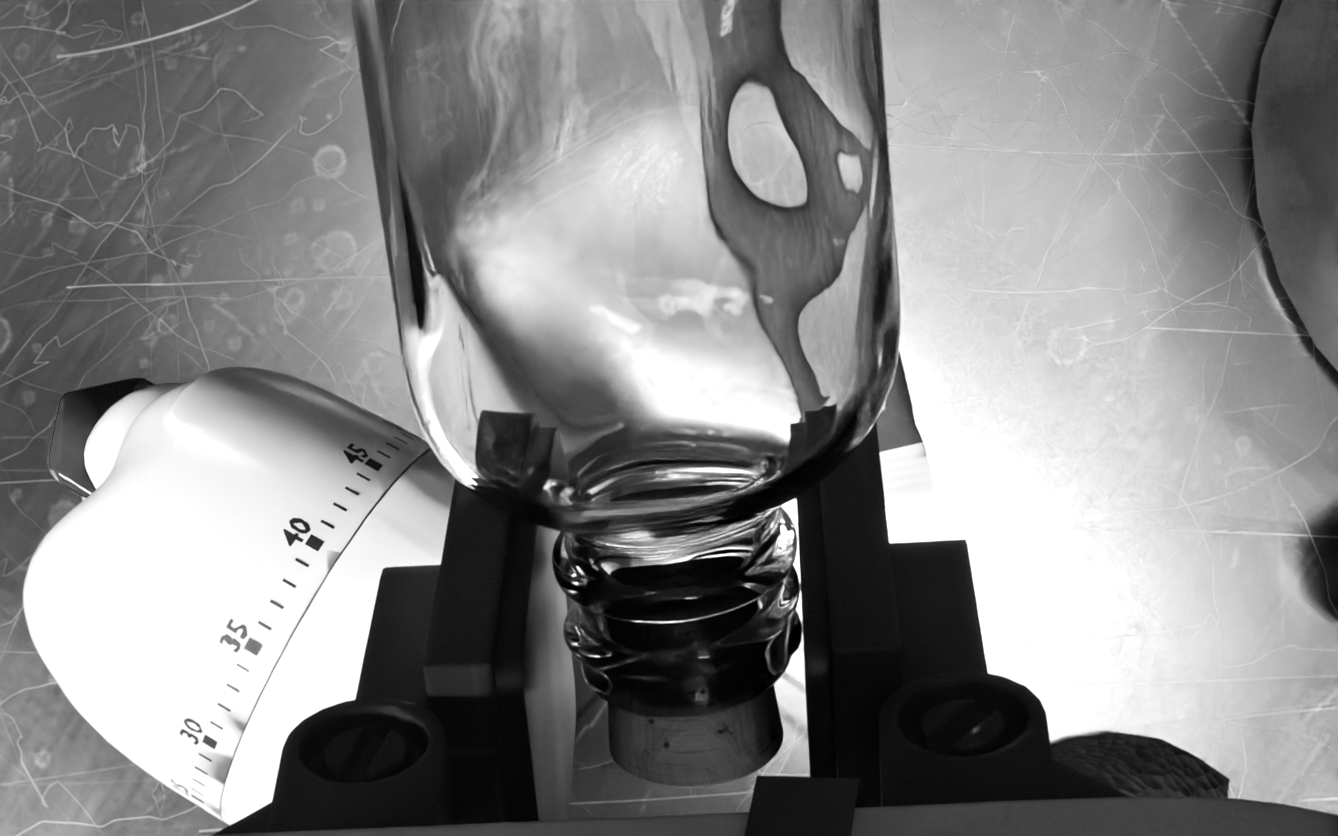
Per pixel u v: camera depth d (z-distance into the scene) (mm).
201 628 390
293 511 394
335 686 388
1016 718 190
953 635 206
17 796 455
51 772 456
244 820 190
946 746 186
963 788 179
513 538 211
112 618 394
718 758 221
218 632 390
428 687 193
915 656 204
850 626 194
